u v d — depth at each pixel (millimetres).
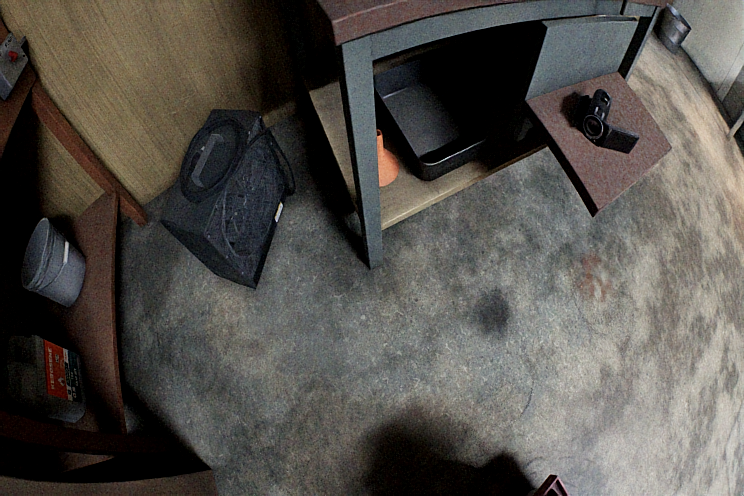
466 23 364
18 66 309
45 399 428
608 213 844
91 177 723
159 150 910
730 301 629
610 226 827
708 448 473
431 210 902
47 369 464
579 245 817
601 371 678
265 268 885
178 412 750
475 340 760
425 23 345
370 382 750
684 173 872
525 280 800
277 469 687
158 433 728
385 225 703
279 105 1040
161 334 839
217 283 883
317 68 917
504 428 672
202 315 850
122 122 750
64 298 644
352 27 300
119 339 843
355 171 537
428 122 787
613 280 763
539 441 645
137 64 655
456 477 645
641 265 764
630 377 653
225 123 678
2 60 246
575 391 674
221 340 819
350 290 839
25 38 329
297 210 944
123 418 568
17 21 290
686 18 1112
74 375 564
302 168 1000
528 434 657
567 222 848
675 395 591
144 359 813
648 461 546
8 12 247
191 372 791
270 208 869
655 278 740
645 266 761
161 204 1023
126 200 876
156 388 778
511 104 801
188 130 922
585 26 404
